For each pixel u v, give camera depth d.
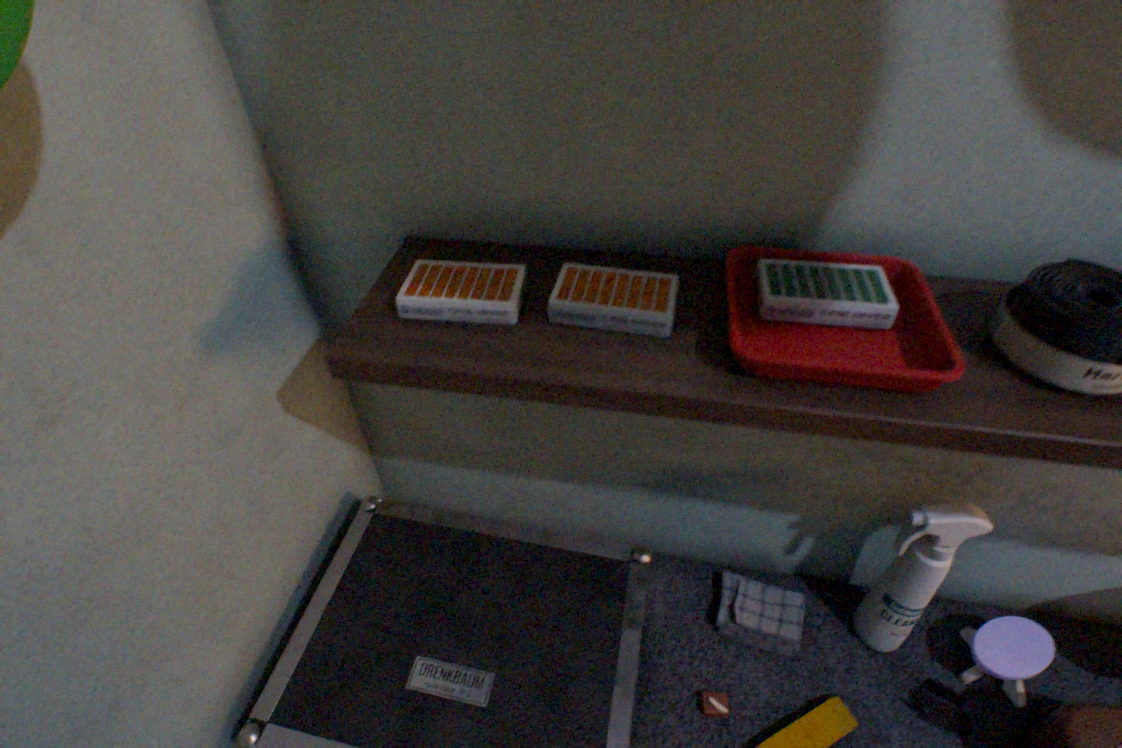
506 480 0.782
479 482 0.796
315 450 0.664
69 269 0.367
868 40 0.390
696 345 0.429
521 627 0.606
